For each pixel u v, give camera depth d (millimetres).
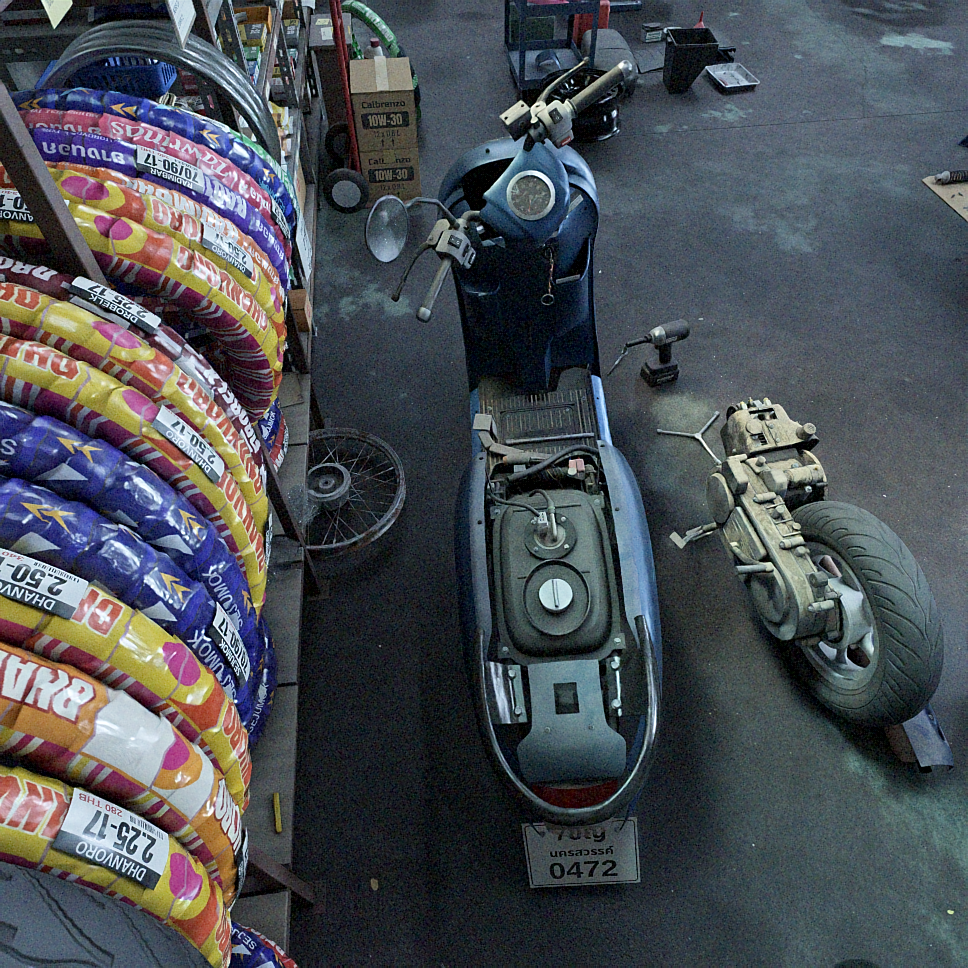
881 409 2281
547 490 1915
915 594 1302
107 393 628
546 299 1801
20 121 629
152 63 1589
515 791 1048
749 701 1668
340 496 1977
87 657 509
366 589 1875
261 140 1387
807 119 3617
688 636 1777
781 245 2888
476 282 1729
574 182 1556
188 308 853
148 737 509
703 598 1846
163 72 1519
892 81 3904
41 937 388
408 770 1577
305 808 1528
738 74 3979
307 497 1979
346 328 2577
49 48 1415
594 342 2121
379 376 2410
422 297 2692
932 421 2244
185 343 765
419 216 3063
